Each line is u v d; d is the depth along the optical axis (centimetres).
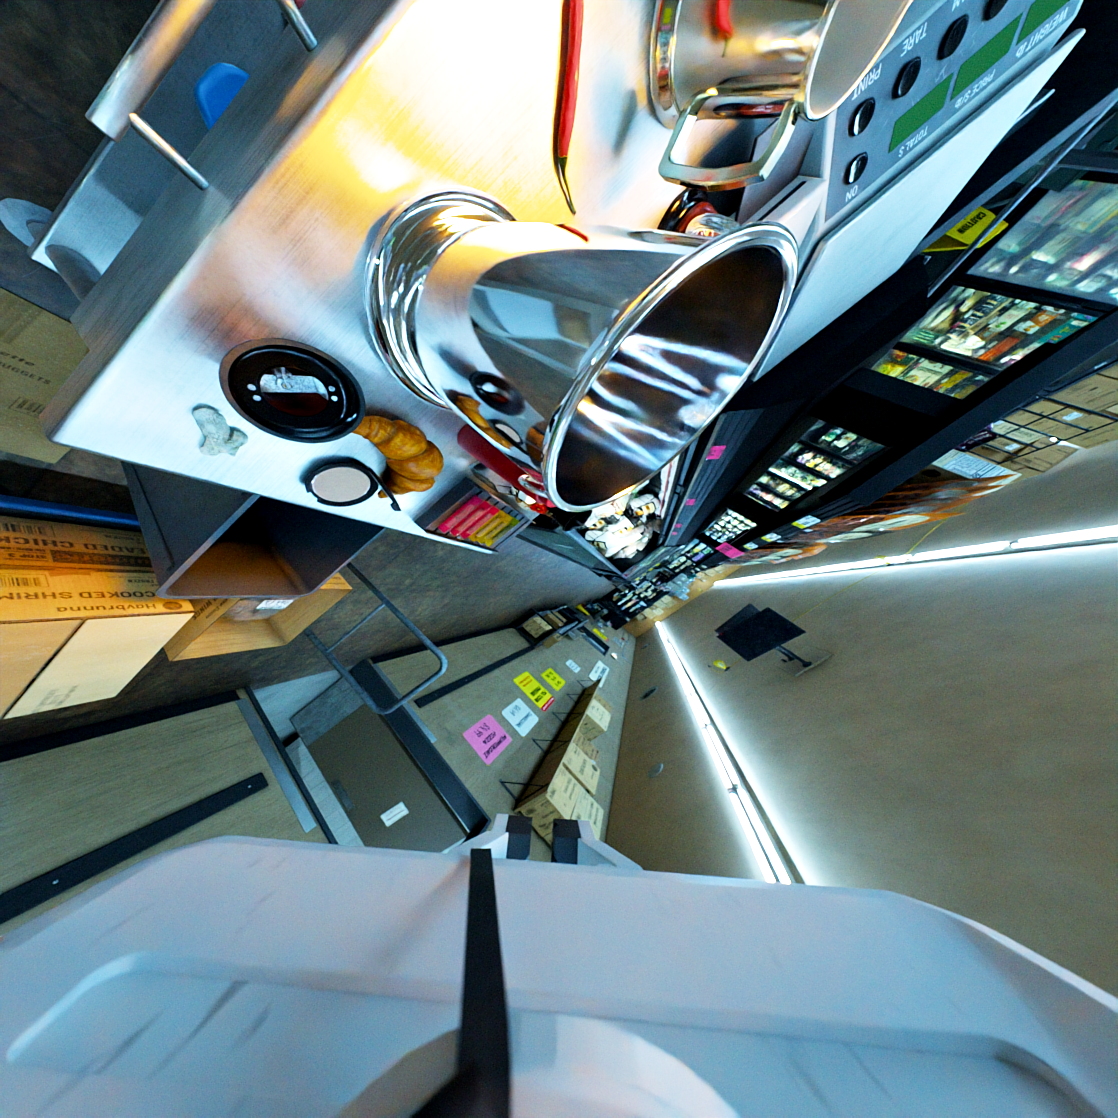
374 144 18.0
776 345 52.0
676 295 21.7
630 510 187.7
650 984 5.2
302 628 122.9
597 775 330.3
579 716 427.2
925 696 219.6
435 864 7.9
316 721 312.2
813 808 197.8
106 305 23.9
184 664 159.5
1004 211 86.0
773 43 18.5
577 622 781.3
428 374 24.6
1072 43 32.3
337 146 17.3
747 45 19.1
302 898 6.6
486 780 274.9
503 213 22.4
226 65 39.0
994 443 376.9
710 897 7.3
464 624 425.0
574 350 14.3
